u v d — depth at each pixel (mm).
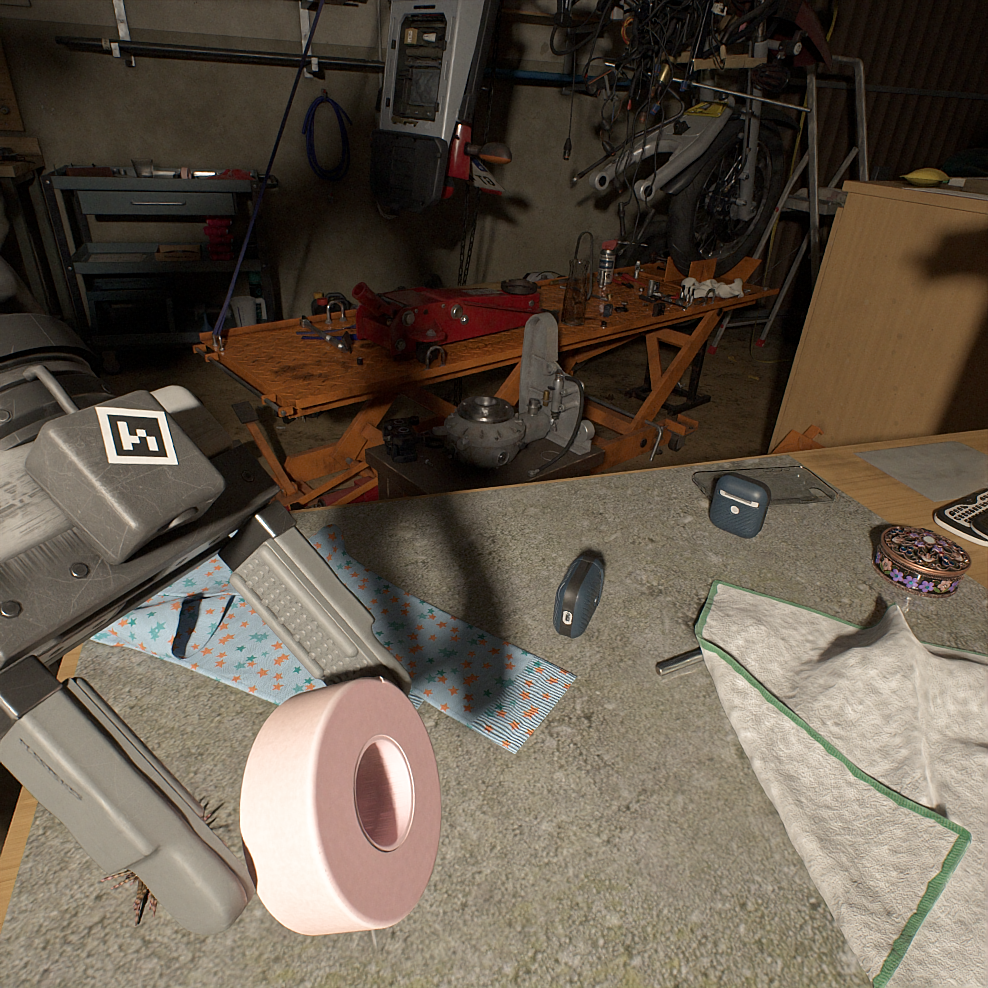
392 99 1900
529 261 3901
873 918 325
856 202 1681
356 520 625
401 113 1923
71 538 174
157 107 3015
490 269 3853
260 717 424
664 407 3089
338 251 3550
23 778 169
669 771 405
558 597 482
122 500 165
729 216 2750
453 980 303
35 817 359
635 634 509
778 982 309
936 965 315
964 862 359
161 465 177
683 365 2660
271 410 2864
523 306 2131
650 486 711
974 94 4233
